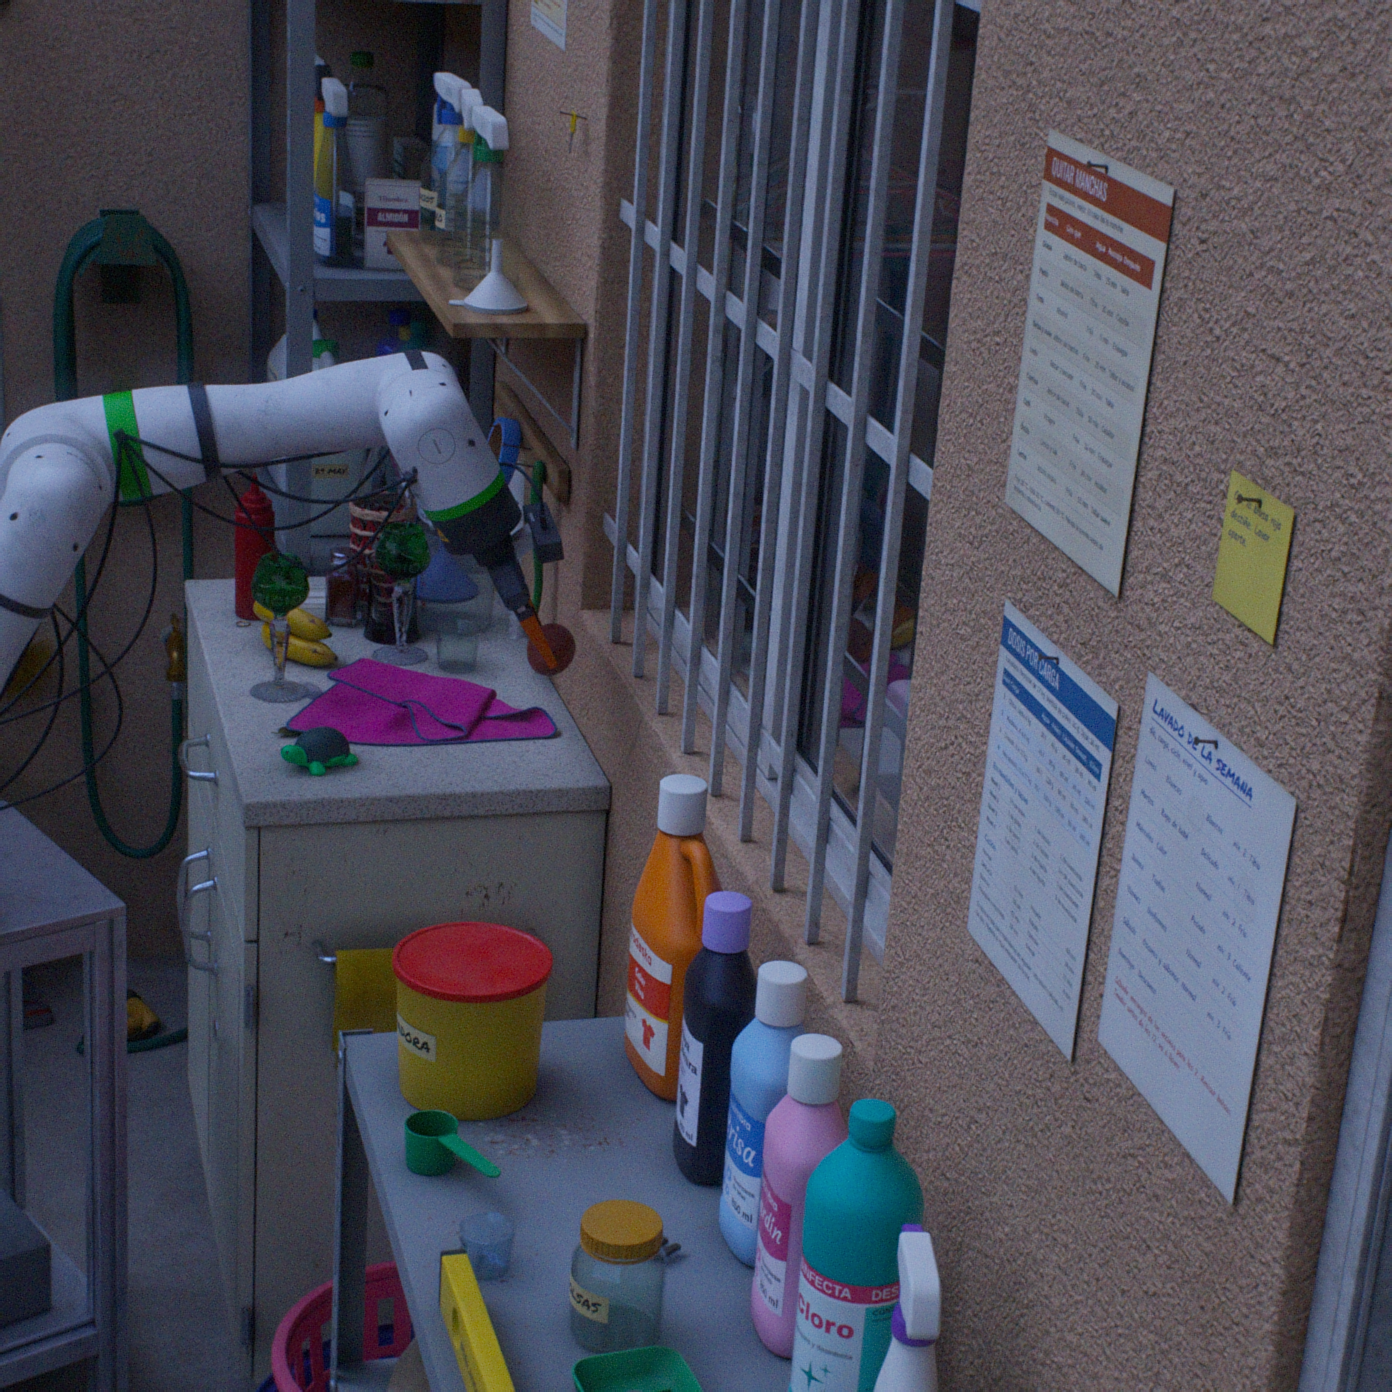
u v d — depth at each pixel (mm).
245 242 4366
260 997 3343
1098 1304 1943
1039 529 1985
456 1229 2410
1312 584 1597
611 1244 2212
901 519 2352
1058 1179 2005
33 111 4213
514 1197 2464
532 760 3403
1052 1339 2029
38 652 4486
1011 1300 2106
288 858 3283
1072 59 1911
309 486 3972
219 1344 3741
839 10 2653
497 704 3542
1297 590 1615
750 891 2770
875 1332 2091
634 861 3252
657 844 2626
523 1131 2572
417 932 2635
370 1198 3489
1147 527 1814
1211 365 1715
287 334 3900
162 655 4588
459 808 3306
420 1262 2359
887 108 2338
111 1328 3540
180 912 3754
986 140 2072
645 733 3177
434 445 3074
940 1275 2260
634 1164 2529
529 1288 2332
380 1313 3557
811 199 2728
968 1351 2203
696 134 2921
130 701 4604
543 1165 2518
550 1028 2764
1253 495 1660
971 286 2112
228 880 3482
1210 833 1732
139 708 4612
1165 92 1768
